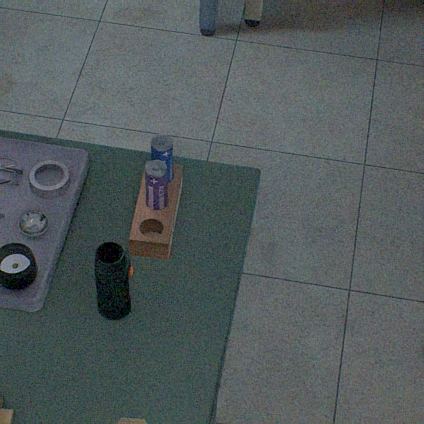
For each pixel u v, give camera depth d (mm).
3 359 842
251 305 1829
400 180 2013
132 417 813
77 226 927
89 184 957
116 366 840
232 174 968
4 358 843
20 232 918
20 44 2228
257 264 1884
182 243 918
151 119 2100
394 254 1904
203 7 2190
